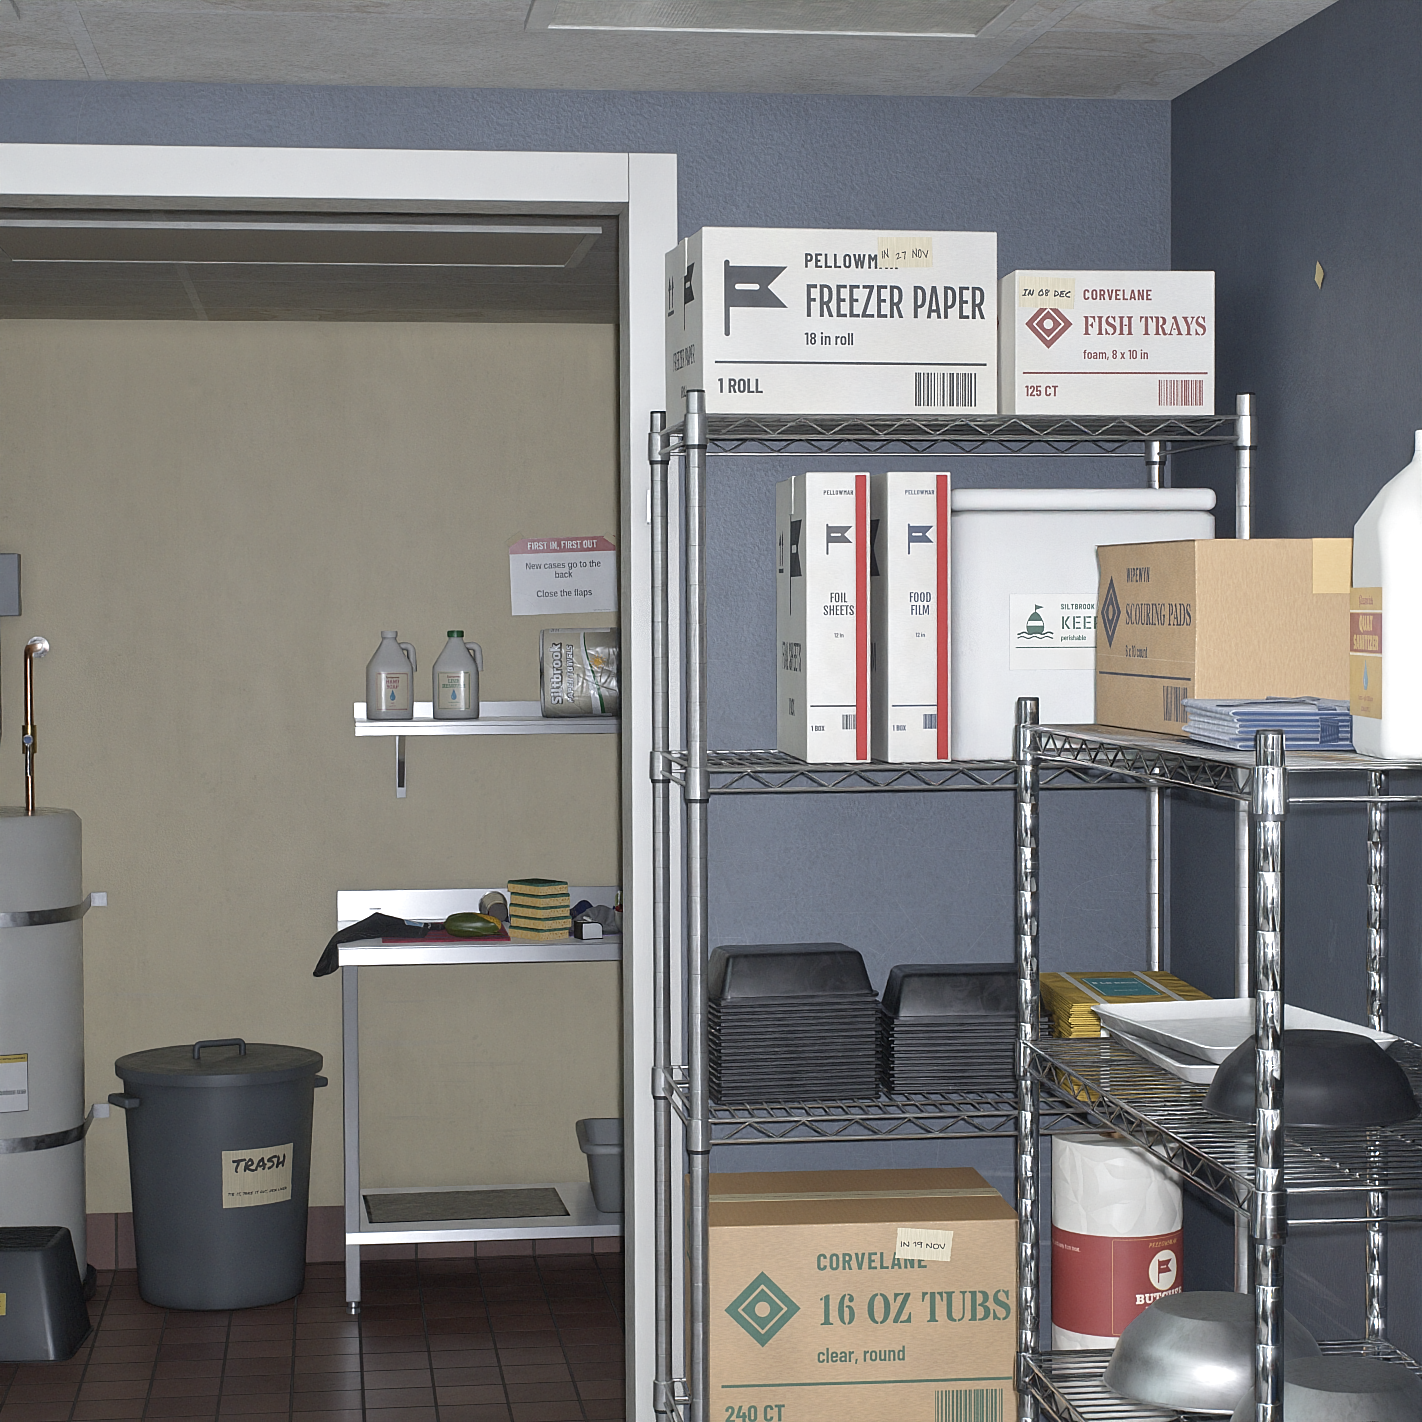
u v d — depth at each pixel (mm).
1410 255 3350
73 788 7556
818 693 3823
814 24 3661
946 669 3830
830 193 4228
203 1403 6337
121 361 7534
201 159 4099
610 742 7733
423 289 6830
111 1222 7606
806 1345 3847
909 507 3818
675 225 4189
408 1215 7314
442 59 3940
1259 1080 2463
